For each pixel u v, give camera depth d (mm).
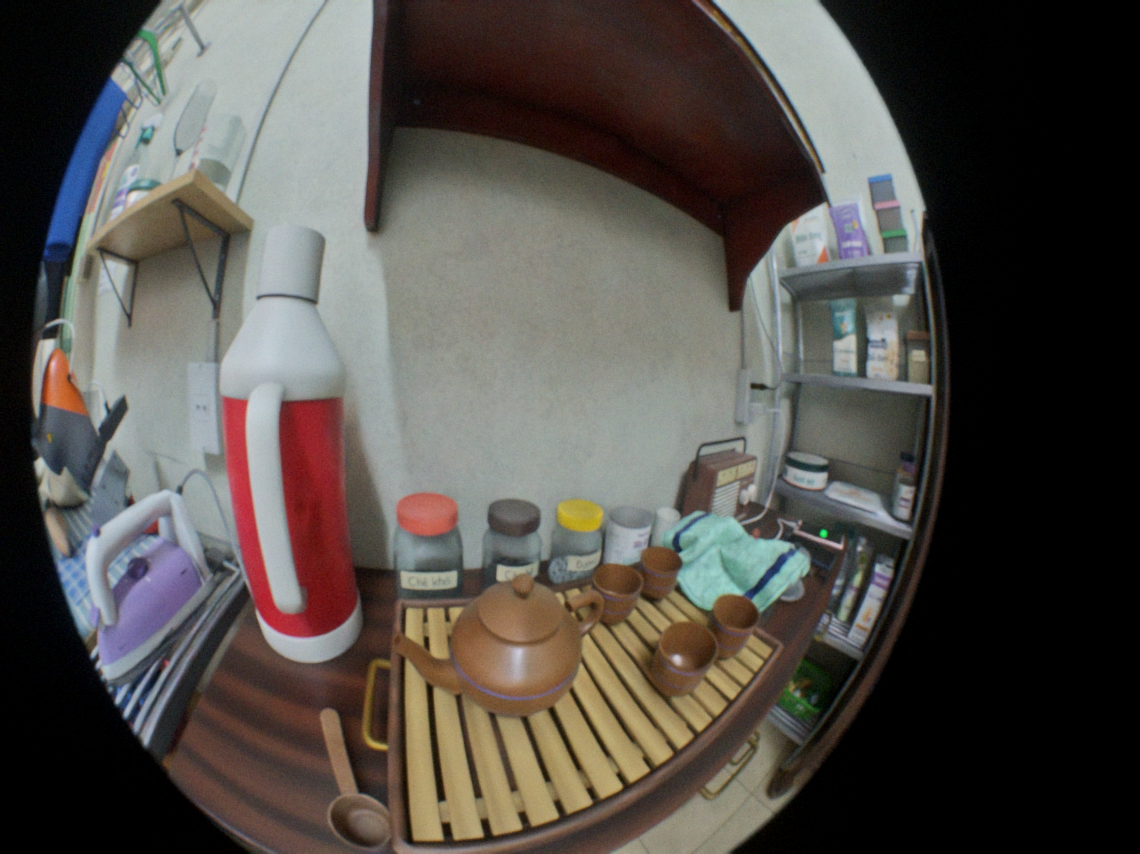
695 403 538
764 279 621
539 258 441
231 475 183
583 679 186
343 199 367
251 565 184
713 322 546
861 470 338
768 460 618
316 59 319
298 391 203
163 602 119
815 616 137
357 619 259
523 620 166
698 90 258
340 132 354
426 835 52
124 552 124
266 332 195
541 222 439
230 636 328
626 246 478
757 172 355
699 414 544
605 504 492
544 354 449
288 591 157
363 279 384
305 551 206
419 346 407
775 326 647
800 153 221
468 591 369
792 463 546
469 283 418
